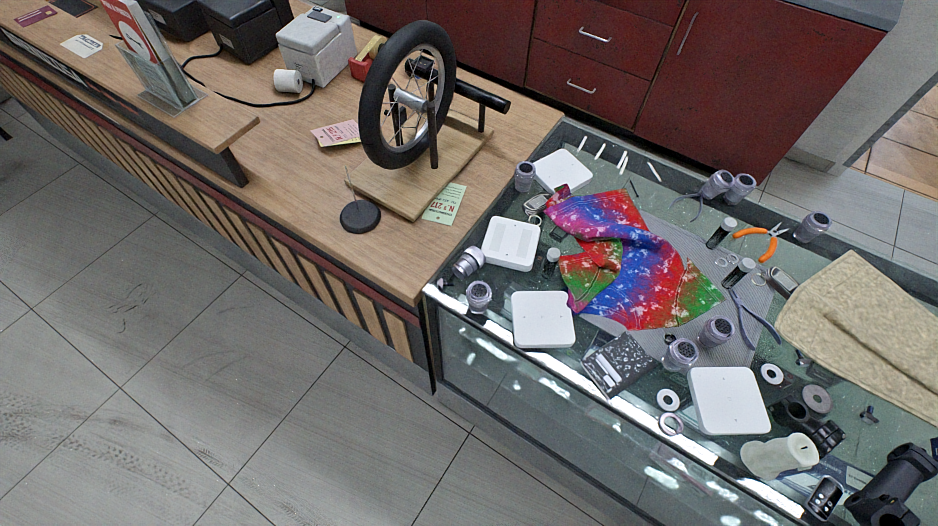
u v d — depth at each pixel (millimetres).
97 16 1404
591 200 1033
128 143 1446
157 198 1854
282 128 1149
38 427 1636
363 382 1736
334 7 3109
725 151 2127
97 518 1487
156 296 1920
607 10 1969
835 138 2210
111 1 814
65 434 1624
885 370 826
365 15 2806
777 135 1944
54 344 1803
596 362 823
